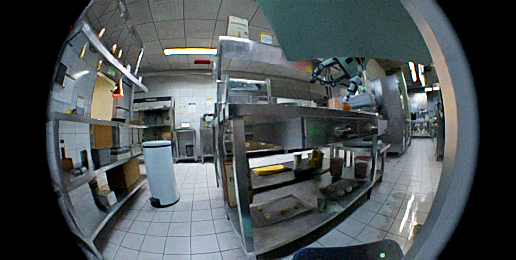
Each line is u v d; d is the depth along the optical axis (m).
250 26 2.057
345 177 1.253
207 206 1.179
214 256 0.543
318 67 0.448
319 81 0.457
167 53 2.270
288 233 0.580
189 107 3.514
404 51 0.165
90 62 0.669
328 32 0.198
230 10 1.572
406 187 0.857
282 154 4.028
